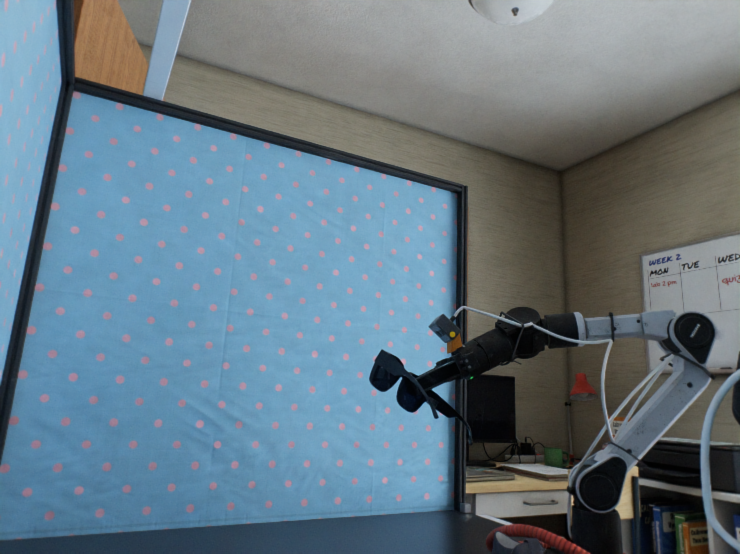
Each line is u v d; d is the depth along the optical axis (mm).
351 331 1169
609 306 2831
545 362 2959
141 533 895
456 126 2816
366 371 1169
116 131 1009
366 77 2421
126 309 962
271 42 2210
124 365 944
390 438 1168
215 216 1070
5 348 828
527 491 1989
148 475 931
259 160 1138
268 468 1031
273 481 1031
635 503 1838
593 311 2920
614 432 2460
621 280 2787
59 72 915
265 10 2025
